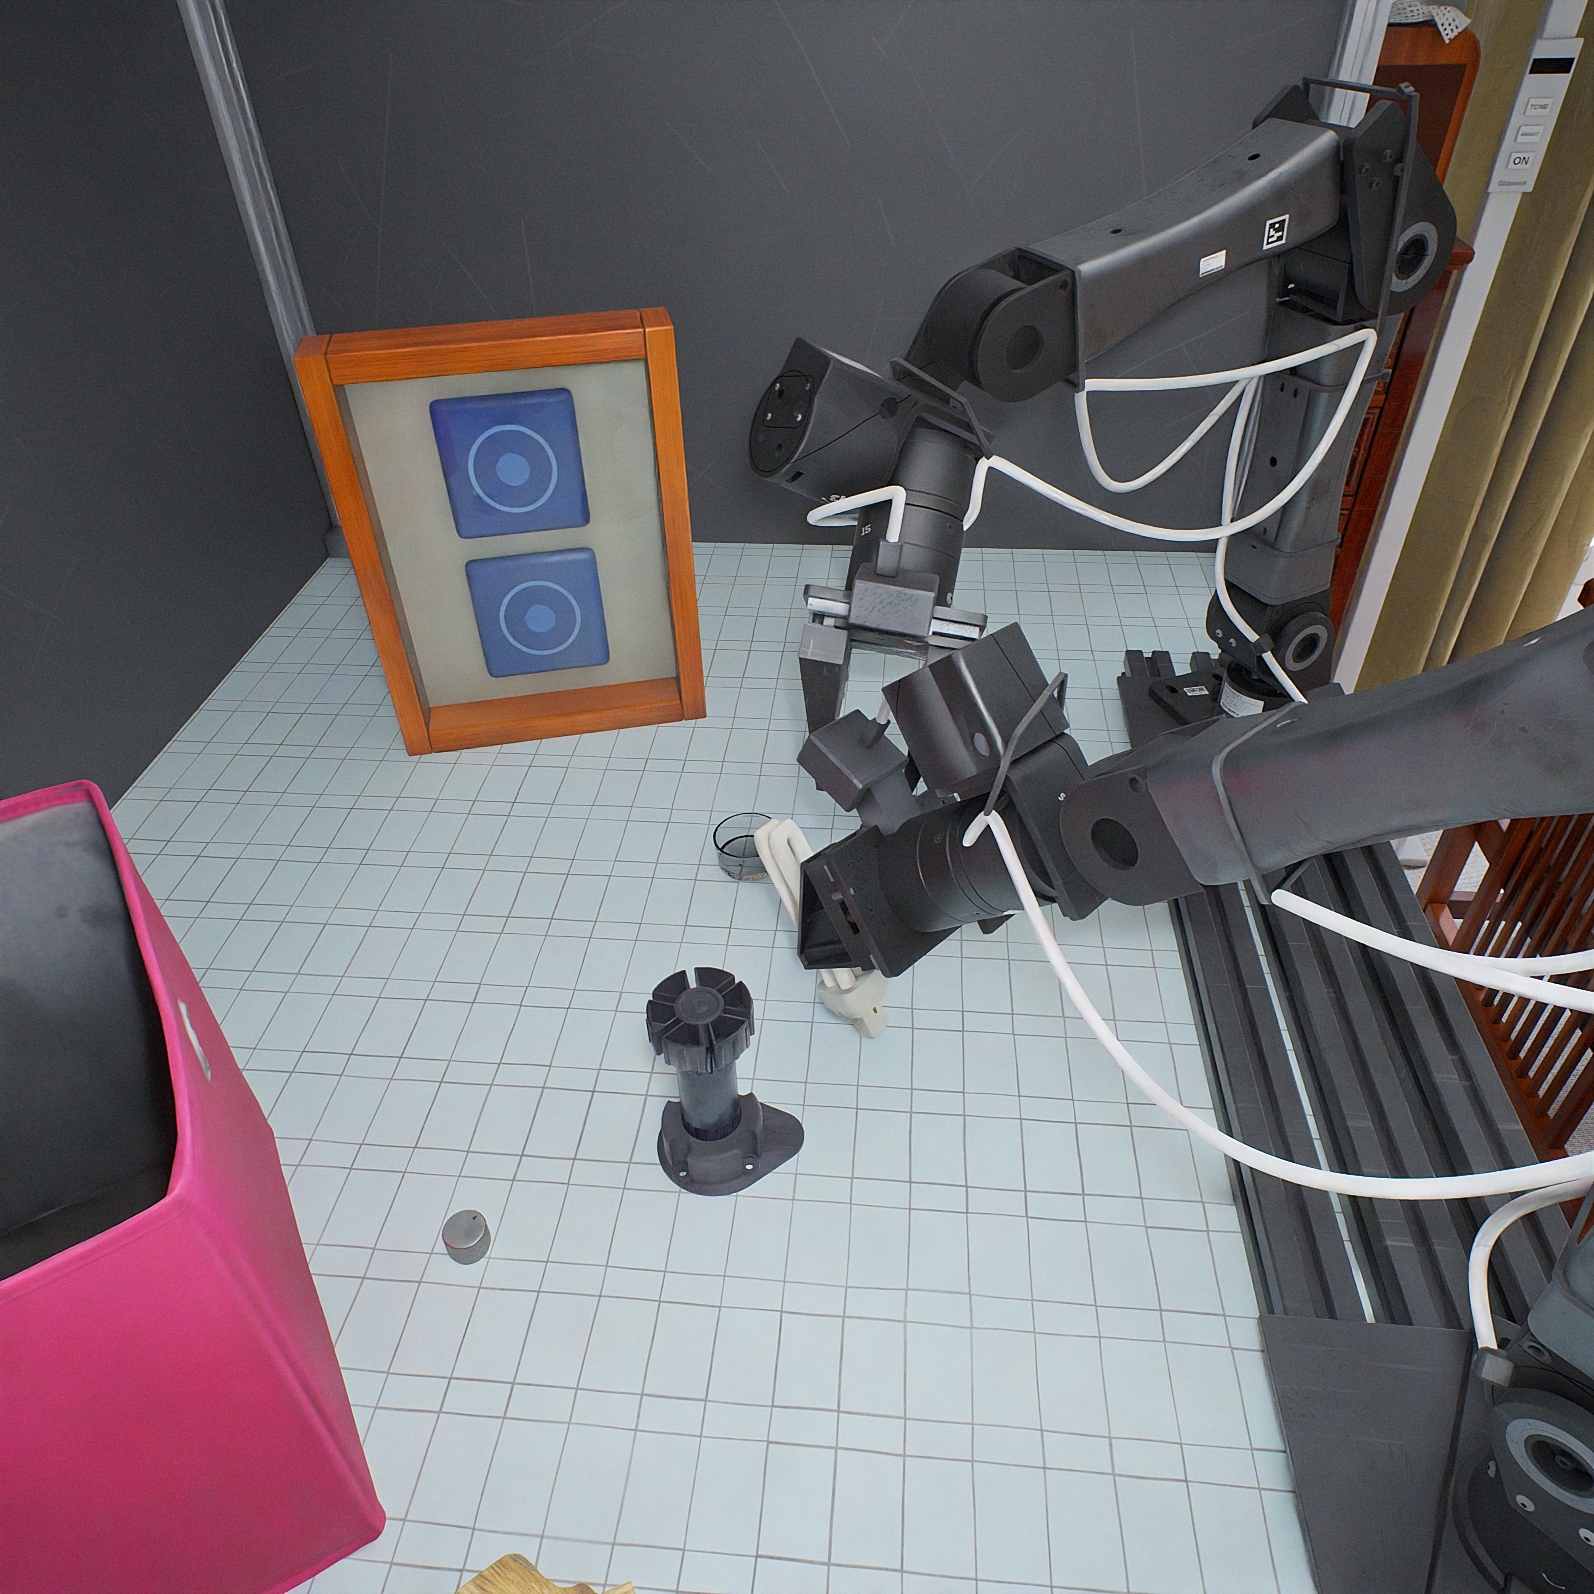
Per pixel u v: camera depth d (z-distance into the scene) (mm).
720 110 1075
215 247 1108
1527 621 2154
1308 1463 526
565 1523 557
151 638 1037
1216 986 754
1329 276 691
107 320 965
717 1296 643
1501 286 1851
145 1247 384
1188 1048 767
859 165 1092
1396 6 1551
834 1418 591
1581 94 1669
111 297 968
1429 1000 750
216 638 1135
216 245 1110
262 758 1045
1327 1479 521
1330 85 651
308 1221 685
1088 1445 578
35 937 588
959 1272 650
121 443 988
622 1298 643
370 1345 627
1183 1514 553
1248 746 414
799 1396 600
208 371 1105
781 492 1305
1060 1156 706
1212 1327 622
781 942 851
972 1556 542
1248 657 856
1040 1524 551
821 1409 595
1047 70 1031
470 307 1210
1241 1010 747
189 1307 410
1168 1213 675
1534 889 1748
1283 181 620
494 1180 703
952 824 571
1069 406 1214
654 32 1042
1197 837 438
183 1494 465
